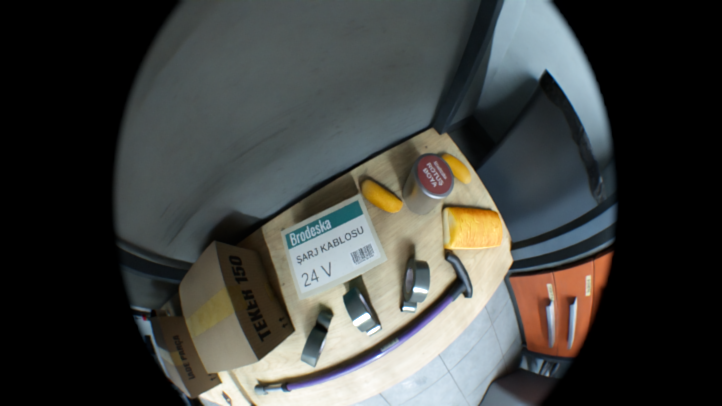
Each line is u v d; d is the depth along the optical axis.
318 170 0.427
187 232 0.223
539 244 0.240
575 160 0.114
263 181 0.324
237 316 0.171
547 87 0.131
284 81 0.188
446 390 0.335
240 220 0.363
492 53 0.331
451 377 0.363
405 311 0.310
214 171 0.206
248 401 0.160
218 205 0.266
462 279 0.333
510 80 0.408
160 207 0.117
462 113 0.660
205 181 0.201
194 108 0.106
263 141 0.247
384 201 0.391
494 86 0.516
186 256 0.260
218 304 0.168
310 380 0.238
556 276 0.186
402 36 0.214
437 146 0.507
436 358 0.414
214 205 0.256
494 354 0.366
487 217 0.377
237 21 0.072
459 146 0.762
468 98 0.557
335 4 0.125
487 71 0.428
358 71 0.247
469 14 0.178
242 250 0.299
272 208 0.427
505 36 0.249
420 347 0.296
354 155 0.472
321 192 0.443
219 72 0.105
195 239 0.262
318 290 0.266
